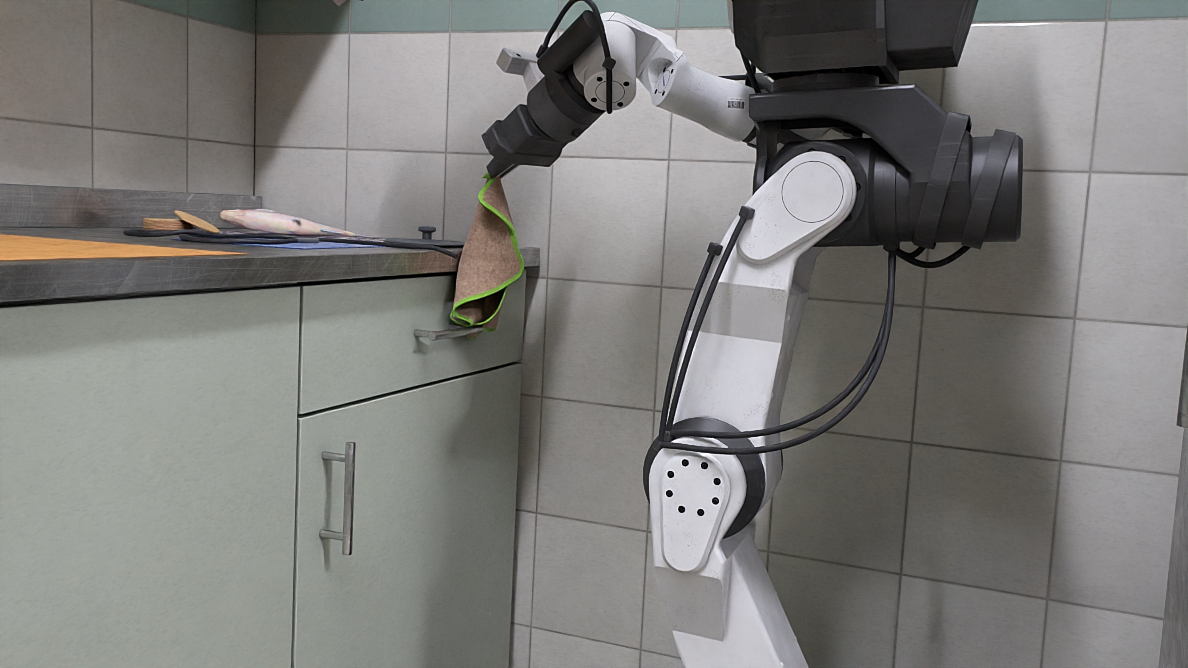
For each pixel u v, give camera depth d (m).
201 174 1.914
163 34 1.807
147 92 1.786
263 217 1.746
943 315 1.596
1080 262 1.523
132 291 1.013
